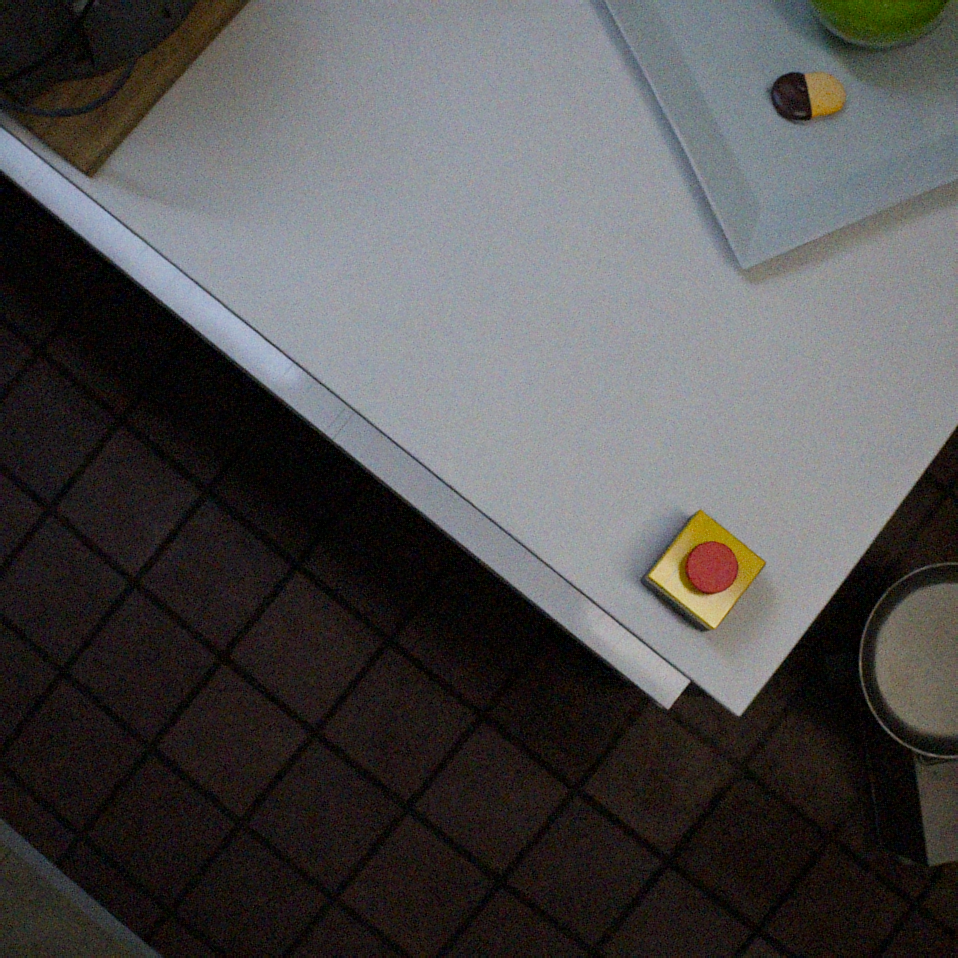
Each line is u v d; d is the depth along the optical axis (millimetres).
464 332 1240
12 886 1971
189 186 1255
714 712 2003
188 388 2055
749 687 1205
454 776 1992
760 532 1220
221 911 1969
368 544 2030
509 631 2016
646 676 1209
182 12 1248
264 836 1982
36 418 2050
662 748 1997
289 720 2001
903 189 1229
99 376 2057
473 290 1244
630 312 1242
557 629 2016
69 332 2065
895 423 1232
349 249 1248
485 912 1970
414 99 1265
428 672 2009
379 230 1251
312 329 1240
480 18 1274
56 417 2050
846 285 1246
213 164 1258
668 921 1968
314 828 1983
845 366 1237
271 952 1962
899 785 1845
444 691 2006
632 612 1212
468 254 1248
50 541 2029
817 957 1962
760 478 1226
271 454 2044
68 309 2069
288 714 2002
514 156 1259
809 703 2004
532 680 2008
